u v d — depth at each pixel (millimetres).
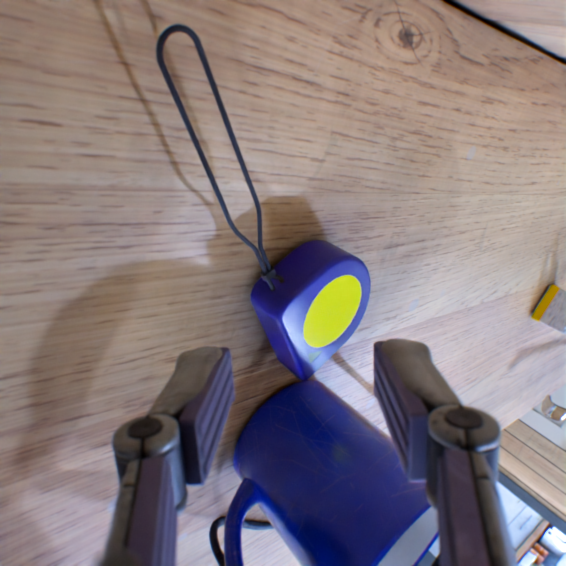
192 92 143
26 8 108
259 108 161
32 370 154
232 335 209
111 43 123
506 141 285
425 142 232
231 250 184
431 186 255
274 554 363
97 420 182
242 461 245
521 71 258
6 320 140
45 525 191
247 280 198
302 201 197
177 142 148
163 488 72
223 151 160
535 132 304
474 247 328
